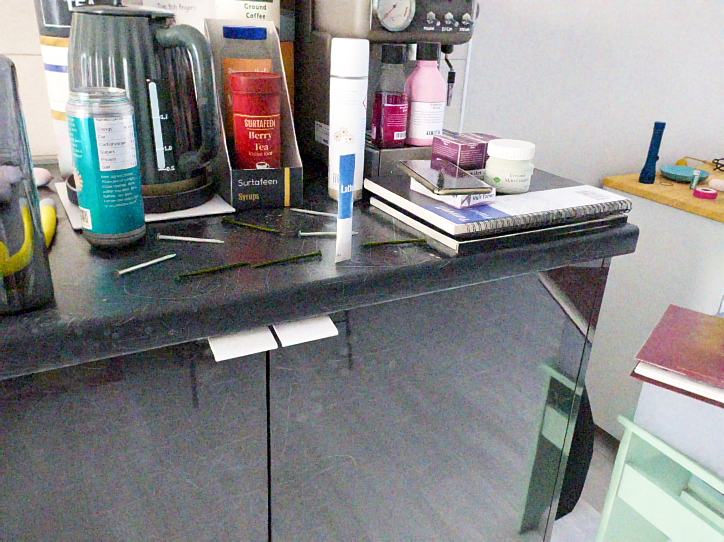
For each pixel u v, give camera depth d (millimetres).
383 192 847
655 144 1588
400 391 780
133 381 599
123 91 660
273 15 935
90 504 626
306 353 687
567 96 1530
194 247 710
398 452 820
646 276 1610
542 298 846
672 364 946
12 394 548
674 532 1138
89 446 602
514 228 791
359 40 821
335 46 827
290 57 1090
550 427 969
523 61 1426
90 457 607
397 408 789
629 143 1701
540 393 923
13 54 951
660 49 1624
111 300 578
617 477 1228
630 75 1607
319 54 1026
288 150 911
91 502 626
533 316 850
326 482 776
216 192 917
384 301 687
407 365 769
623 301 1685
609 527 1280
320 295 642
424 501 885
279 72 910
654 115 1707
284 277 644
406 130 969
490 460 925
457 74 1344
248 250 710
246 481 713
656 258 1577
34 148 1009
